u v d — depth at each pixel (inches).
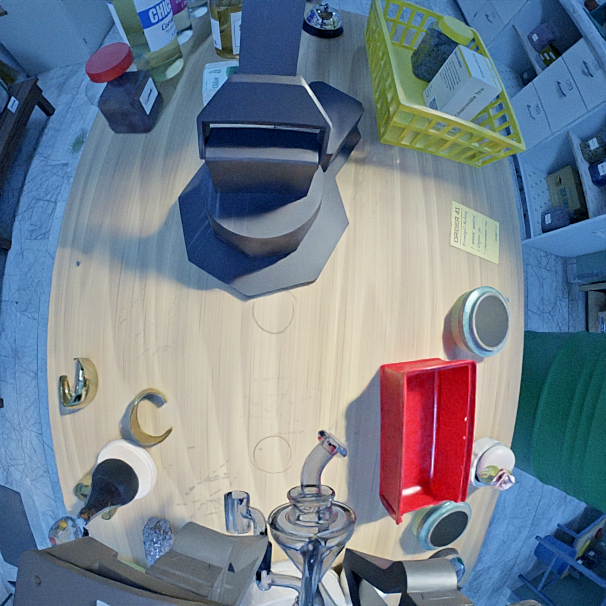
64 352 11.06
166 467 11.58
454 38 10.85
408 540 13.26
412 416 13.53
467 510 12.50
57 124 38.78
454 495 11.39
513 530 50.49
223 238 11.23
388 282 13.78
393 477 11.58
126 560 10.57
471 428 11.13
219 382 12.29
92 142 11.71
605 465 14.80
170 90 12.56
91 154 11.69
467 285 14.57
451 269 14.44
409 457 13.40
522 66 52.84
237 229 9.55
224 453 12.10
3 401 34.30
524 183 50.93
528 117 44.82
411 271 14.02
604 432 15.93
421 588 2.27
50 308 11.02
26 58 31.45
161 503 11.36
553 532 53.78
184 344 12.14
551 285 54.92
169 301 12.13
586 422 18.38
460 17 59.71
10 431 34.21
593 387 19.07
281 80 5.88
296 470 12.56
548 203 51.84
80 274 11.42
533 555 52.13
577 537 44.69
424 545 12.06
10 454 33.64
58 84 38.66
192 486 11.72
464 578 13.83
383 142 14.19
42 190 38.13
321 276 13.27
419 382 13.67
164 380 11.88
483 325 12.81
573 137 35.72
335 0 51.20
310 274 12.79
